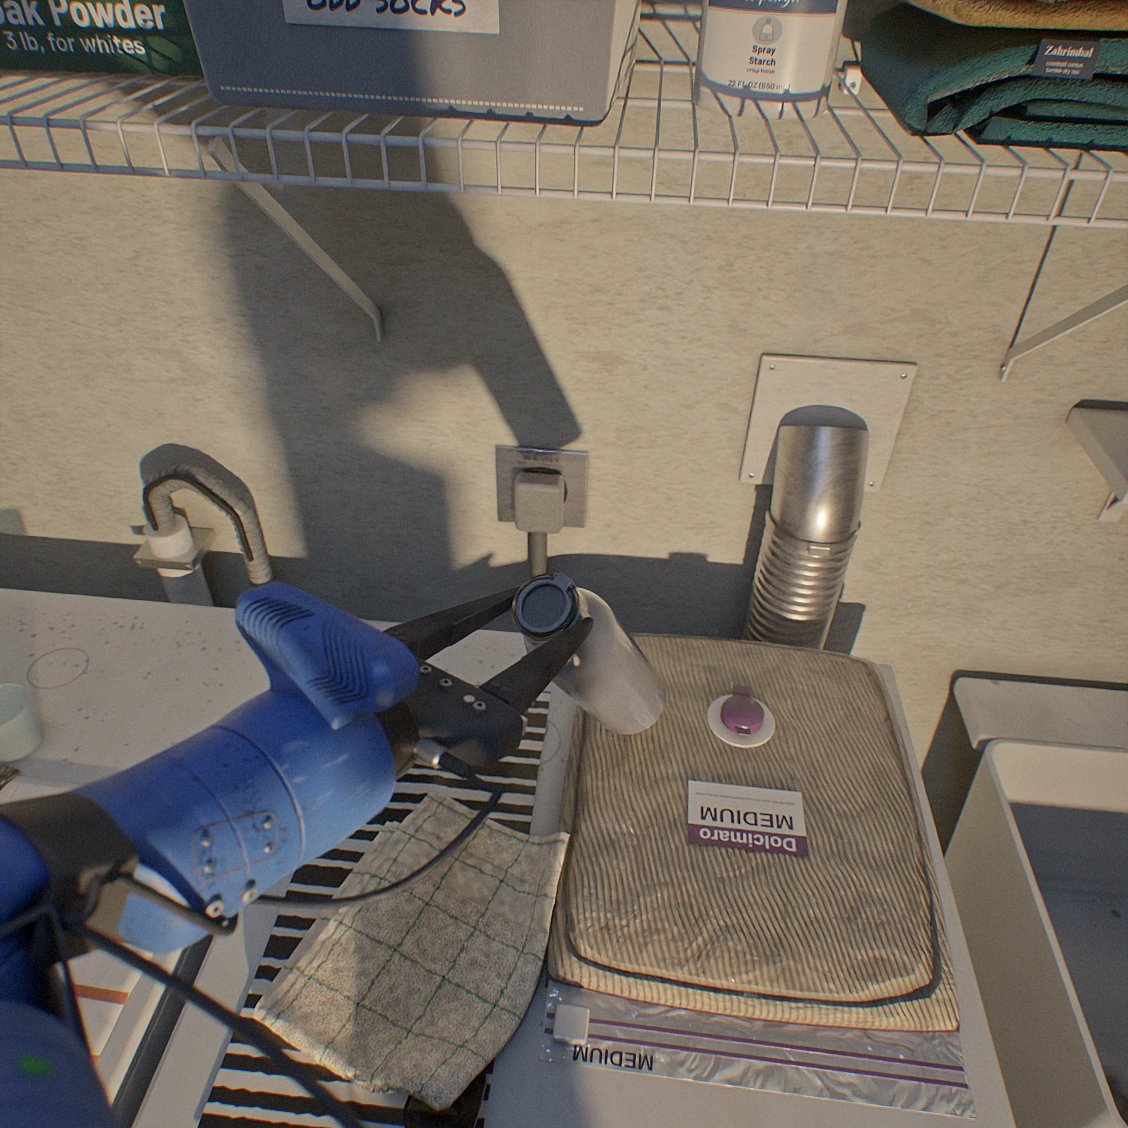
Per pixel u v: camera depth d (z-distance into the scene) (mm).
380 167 865
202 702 982
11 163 591
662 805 823
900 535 1084
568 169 848
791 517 968
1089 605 1125
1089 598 1118
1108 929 1241
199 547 1159
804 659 982
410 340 982
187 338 1009
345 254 926
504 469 1074
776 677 956
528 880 796
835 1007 689
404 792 890
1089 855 1226
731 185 551
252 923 780
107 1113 188
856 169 537
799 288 899
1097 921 1250
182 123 857
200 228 924
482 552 1172
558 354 974
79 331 1018
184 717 964
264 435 1086
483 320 957
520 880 798
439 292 942
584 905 744
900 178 823
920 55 594
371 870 804
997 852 1047
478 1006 710
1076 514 1039
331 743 353
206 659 1034
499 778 906
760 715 892
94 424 1101
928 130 556
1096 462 892
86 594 1304
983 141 552
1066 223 547
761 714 893
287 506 1155
